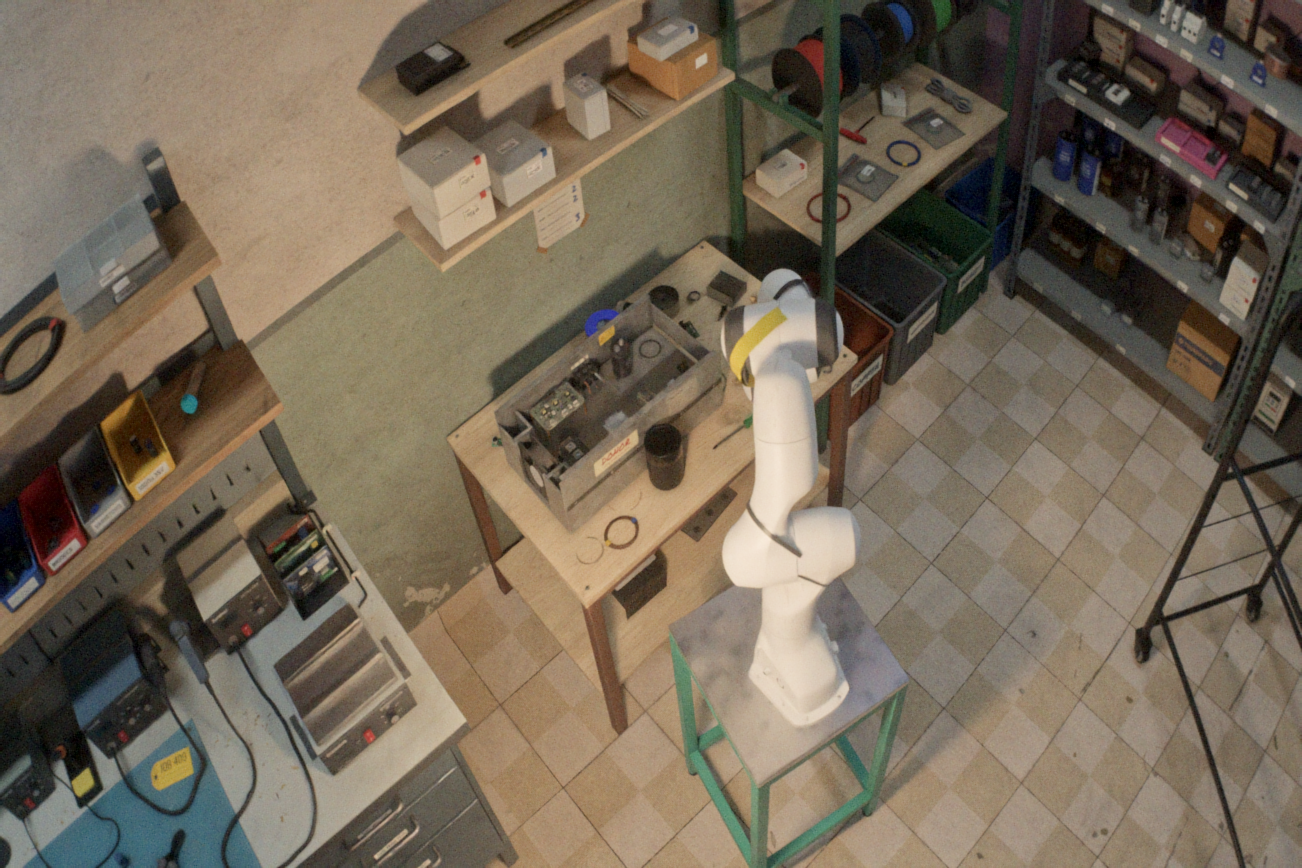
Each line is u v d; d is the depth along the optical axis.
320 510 2.134
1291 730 2.263
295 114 1.735
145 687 1.782
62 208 1.460
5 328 1.456
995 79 3.458
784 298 1.695
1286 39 2.262
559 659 2.772
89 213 1.508
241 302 1.857
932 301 3.111
